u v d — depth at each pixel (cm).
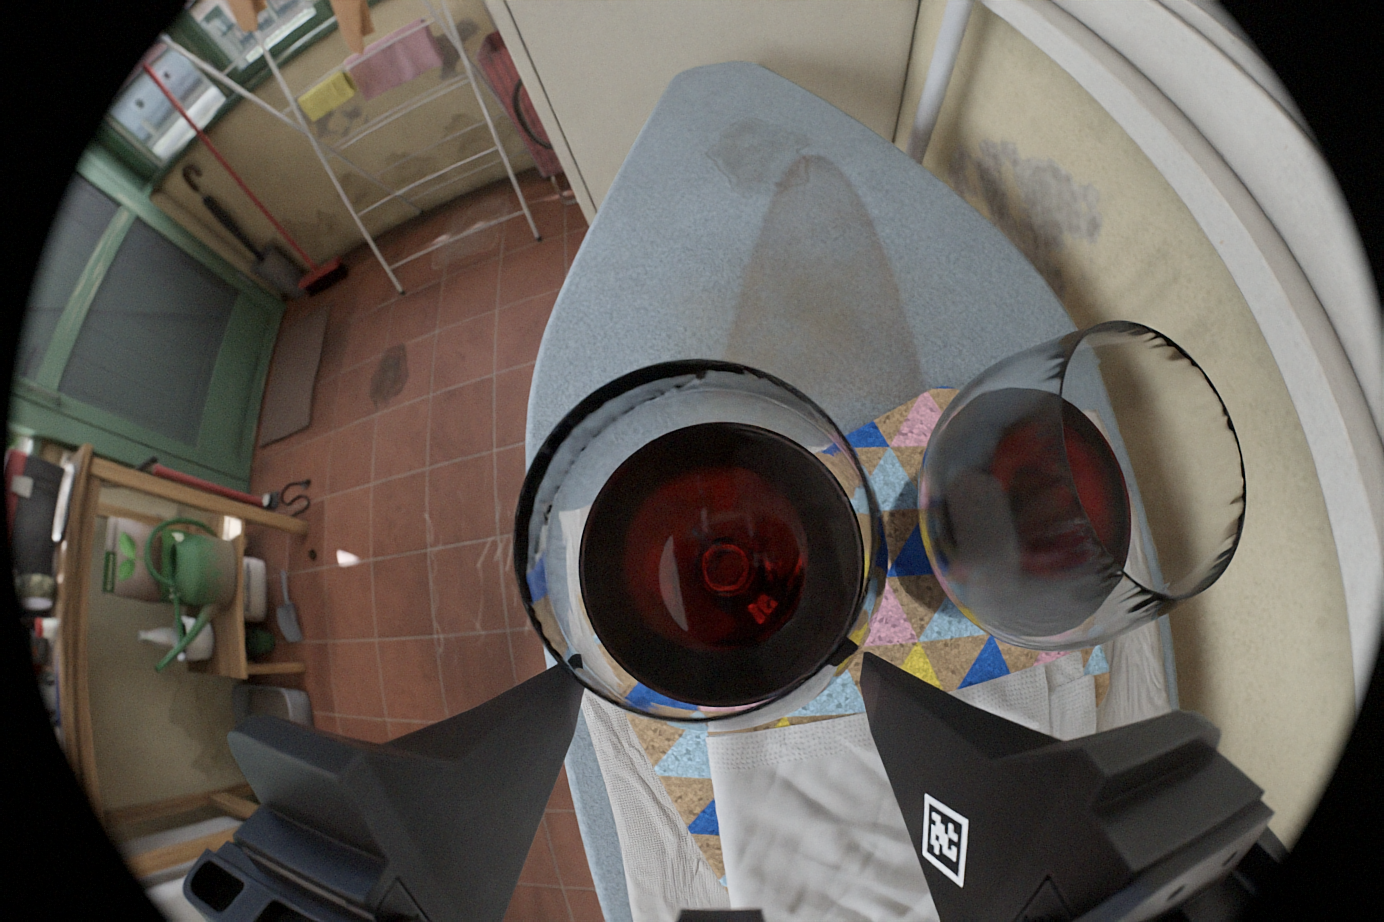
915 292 26.4
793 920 17.2
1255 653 15.3
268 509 134.2
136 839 45.9
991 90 29.8
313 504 132.0
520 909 89.7
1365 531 7.6
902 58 39.5
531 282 141.4
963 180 41.2
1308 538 11.9
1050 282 33.3
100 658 61.8
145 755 65.9
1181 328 20.0
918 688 8.9
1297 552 12.7
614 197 31.6
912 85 42.2
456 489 124.8
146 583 76.0
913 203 28.4
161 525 74.5
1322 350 9.5
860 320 26.3
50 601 36.5
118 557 69.0
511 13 30.0
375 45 77.4
